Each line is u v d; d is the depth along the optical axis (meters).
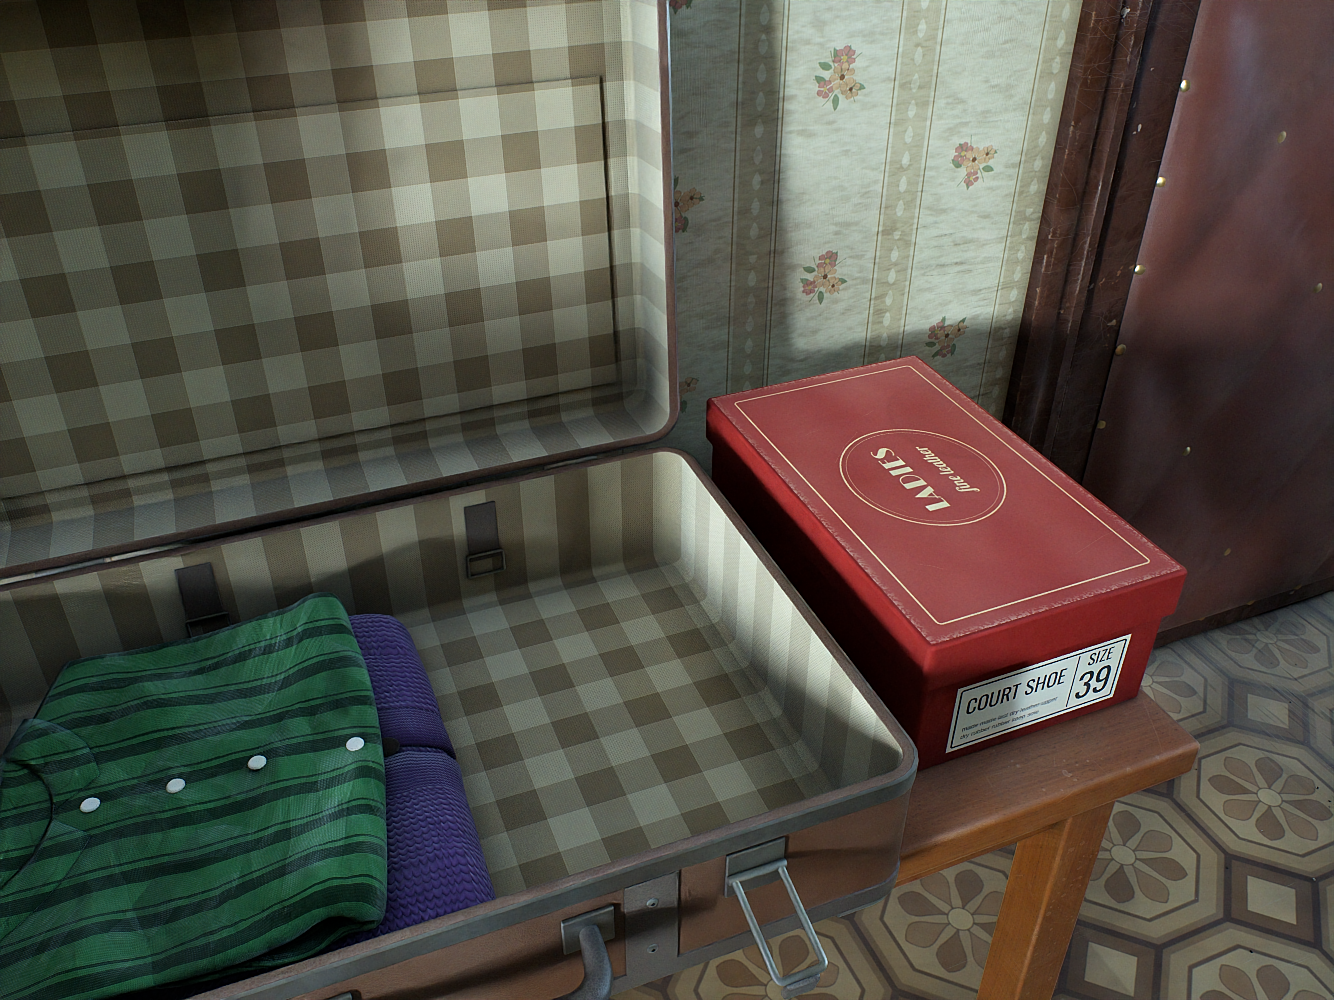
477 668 0.798
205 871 0.594
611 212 0.815
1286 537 1.407
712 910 0.593
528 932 0.546
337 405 0.803
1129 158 1.020
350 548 0.794
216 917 0.567
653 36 0.726
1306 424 1.300
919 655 0.673
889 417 0.871
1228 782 1.292
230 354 0.761
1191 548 1.343
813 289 0.963
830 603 0.778
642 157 0.790
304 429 0.803
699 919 0.593
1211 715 1.376
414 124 0.737
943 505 0.777
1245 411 1.250
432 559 0.824
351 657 0.708
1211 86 0.993
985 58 0.909
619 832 0.684
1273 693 1.407
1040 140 0.972
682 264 0.902
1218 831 1.237
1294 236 1.136
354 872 0.576
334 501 0.782
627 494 0.858
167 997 0.569
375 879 0.578
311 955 0.564
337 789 0.632
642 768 0.724
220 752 0.660
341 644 0.715
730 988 1.088
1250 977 1.097
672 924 0.584
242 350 0.762
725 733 0.749
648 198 0.796
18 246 0.686
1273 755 1.325
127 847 0.608
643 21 0.737
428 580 0.833
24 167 0.669
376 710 0.689
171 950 0.555
